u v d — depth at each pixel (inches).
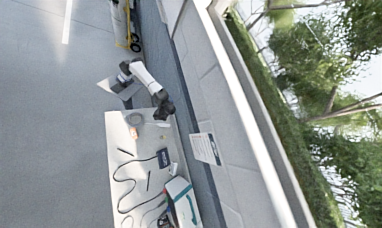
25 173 26.59
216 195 17.09
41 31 38.96
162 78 36.26
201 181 20.93
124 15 46.38
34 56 35.44
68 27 45.74
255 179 10.81
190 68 19.54
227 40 15.52
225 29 16.07
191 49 18.54
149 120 26.66
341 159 102.84
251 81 14.24
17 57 32.64
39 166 28.51
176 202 16.81
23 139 28.27
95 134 39.58
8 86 29.55
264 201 10.16
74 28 47.29
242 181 12.29
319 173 110.04
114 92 25.80
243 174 12.07
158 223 18.95
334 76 117.46
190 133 22.77
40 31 38.76
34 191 26.52
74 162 33.37
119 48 59.50
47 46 38.74
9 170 25.16
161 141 26.74
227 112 13.19
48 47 38.84
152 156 23.96
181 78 23.28
